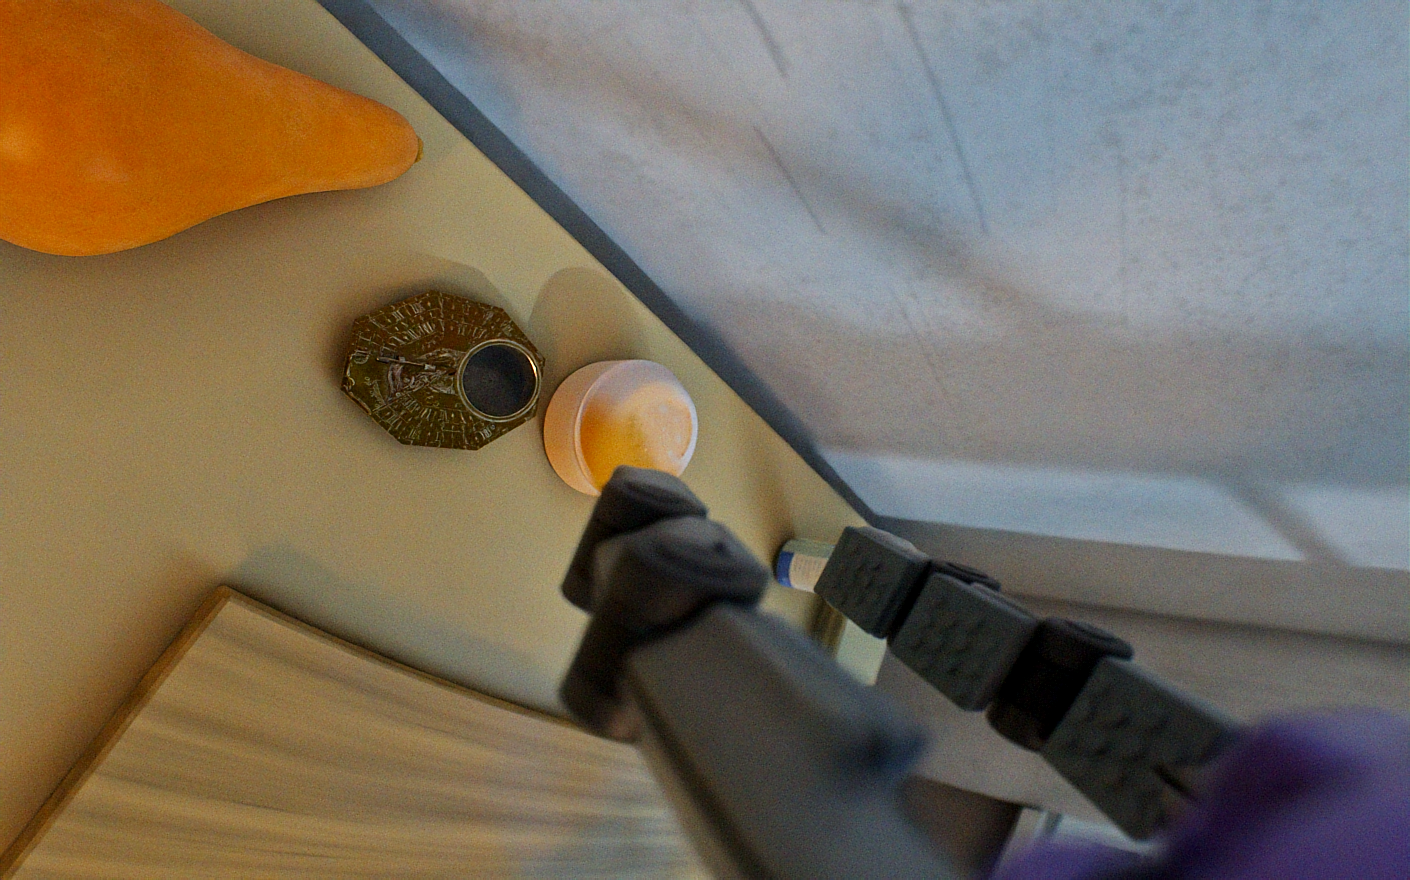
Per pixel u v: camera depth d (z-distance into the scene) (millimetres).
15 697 85
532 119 210
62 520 98
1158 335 210
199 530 125
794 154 193
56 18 50
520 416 202
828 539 437
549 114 205
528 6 154
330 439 156
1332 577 362
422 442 172
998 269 214
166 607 117
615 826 243
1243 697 540
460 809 174
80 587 100
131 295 108
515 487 213
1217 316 185
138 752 97
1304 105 101
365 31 176
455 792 173
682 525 62
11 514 88
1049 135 148
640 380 222
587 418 211
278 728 127
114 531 107
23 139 54
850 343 306
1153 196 151
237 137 87
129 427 110
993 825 728
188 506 123
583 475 215
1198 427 257
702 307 320
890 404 358
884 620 89
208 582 126
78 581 100
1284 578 400
